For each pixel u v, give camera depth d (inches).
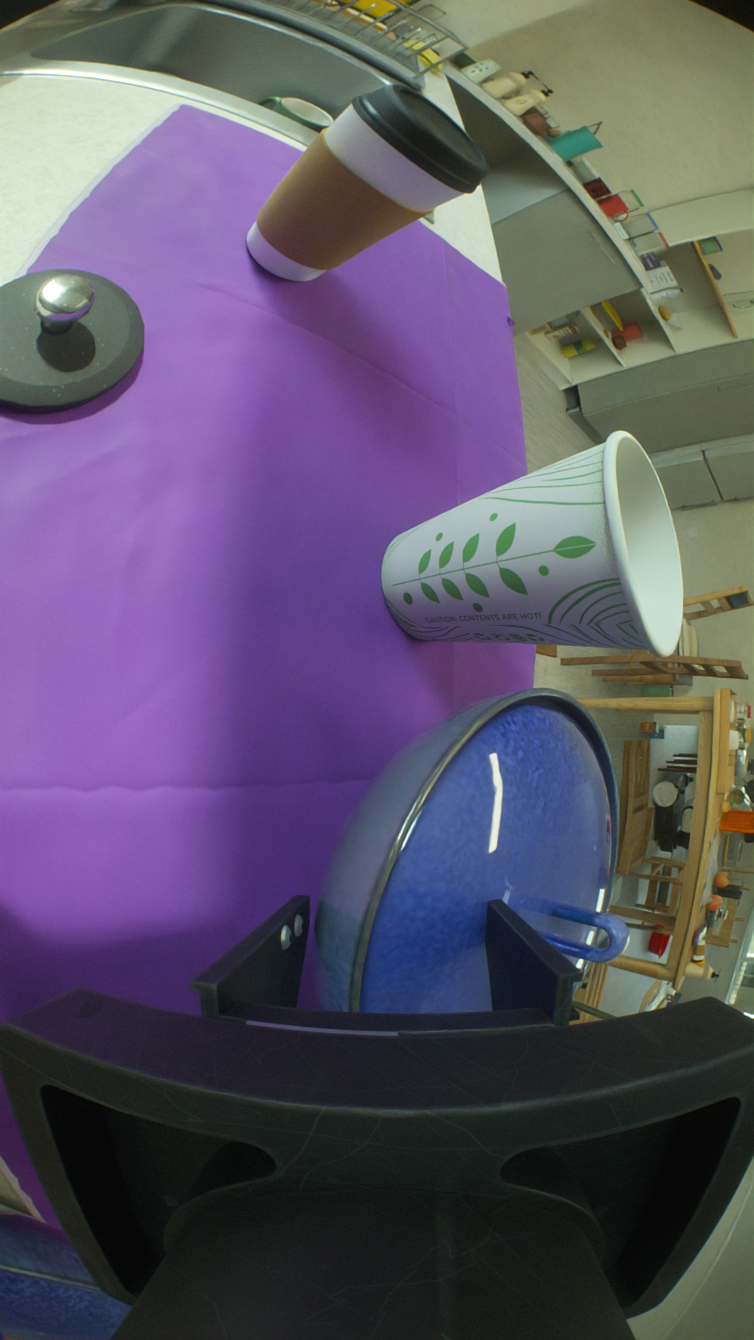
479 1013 2.55
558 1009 2.56
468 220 11.07
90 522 4.93
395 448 8.34
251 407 6.32
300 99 9.68
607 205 35.84
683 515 123.13
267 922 4.09
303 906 5.11
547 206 38.11
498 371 11.04
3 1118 3.37
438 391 9.25
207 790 6.02
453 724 5.65
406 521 8.51
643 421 88.35
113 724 5.23
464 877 5.01
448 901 4.88
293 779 6.92
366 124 2.98
